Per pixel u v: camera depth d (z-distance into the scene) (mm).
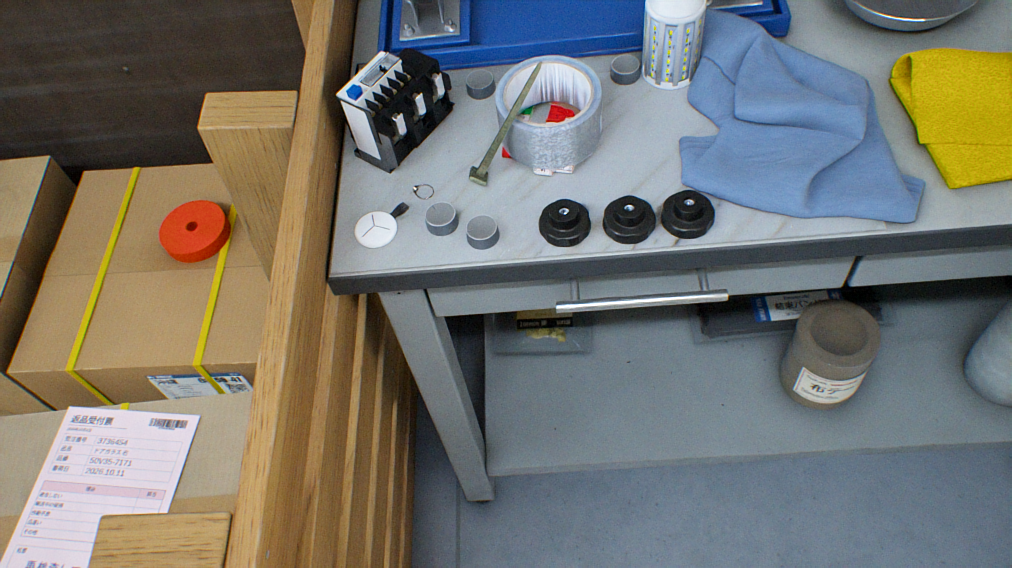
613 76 882
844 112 770
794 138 803
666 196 793
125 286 1326
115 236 1385
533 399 1368
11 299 1315
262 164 813
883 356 1343
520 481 1479
